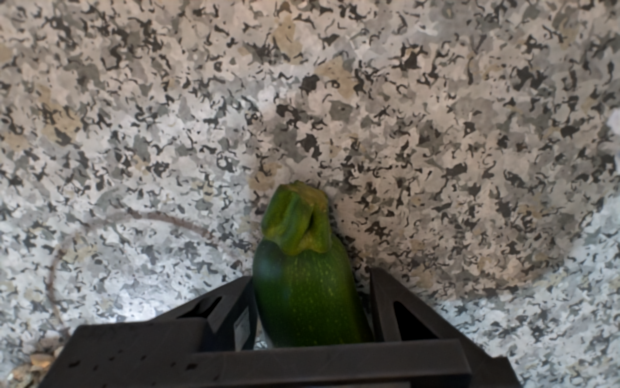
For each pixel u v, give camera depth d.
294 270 0.098
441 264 0.136
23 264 0.135
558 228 0.130
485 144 0.118
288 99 0.113
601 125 0.116
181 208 0.126
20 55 0.107
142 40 0.106
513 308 0.144
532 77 0.111
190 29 0.105
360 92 0.112
